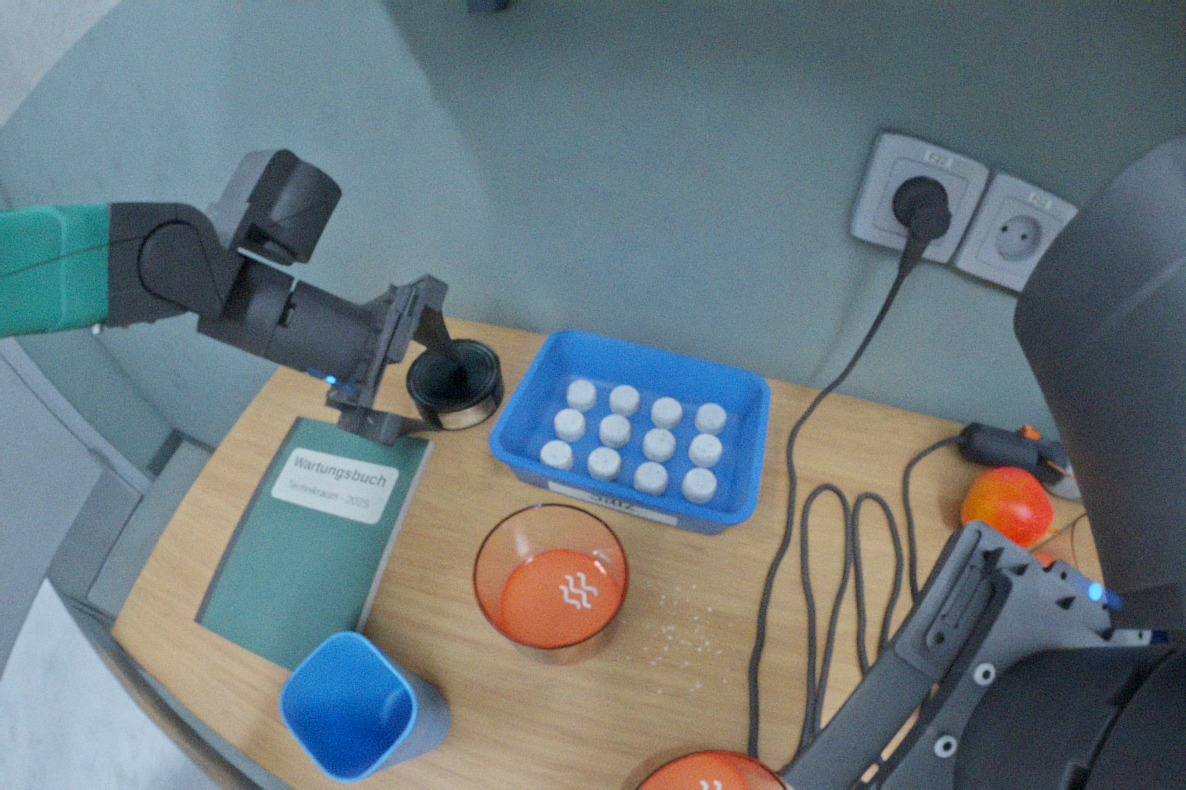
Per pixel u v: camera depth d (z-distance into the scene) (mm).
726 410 398
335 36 262
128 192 438
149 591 274
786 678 267
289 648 258
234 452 371
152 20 233
